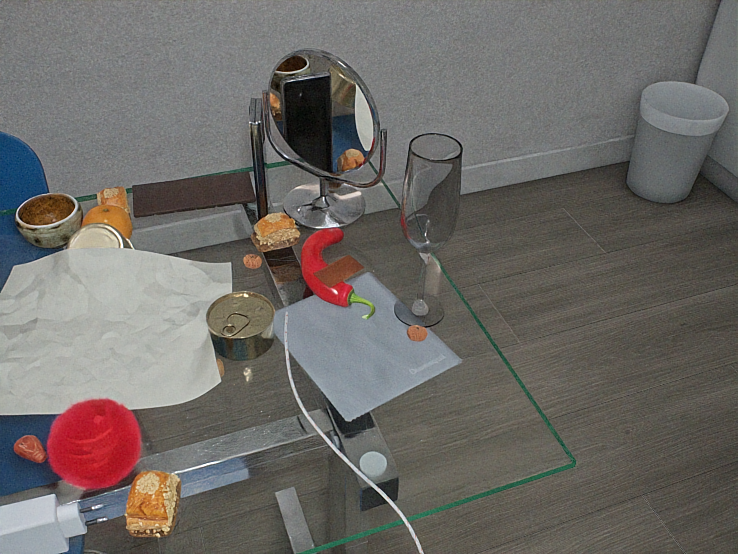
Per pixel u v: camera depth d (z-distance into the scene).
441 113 2.143
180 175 1.968
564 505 1.519
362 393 0.768
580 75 2.238
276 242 0.938
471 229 2.214
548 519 1.494
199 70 1.809
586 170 2.473
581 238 2.193
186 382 0.771
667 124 2.160
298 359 0.802
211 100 1.868
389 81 2.017
